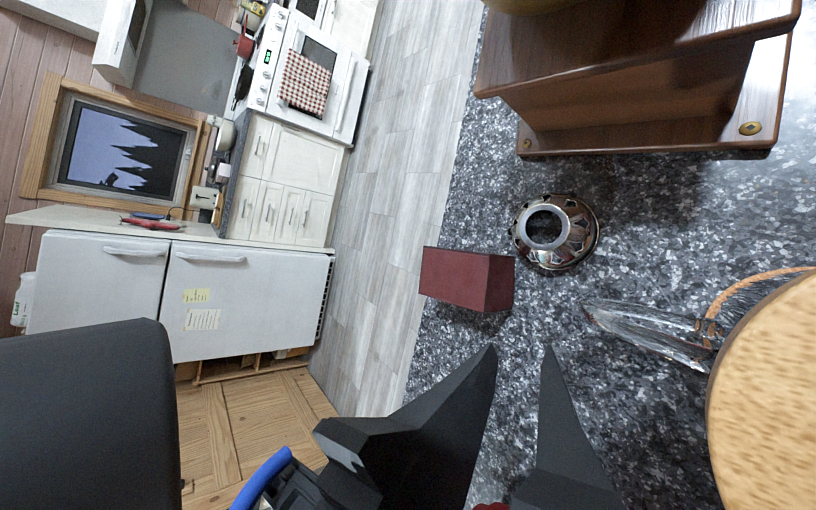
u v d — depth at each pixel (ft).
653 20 0.366
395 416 0.317
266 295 6.052
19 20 4.684
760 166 0.470
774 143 0.443
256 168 6.055
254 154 5.988
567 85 0.527
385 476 0.248
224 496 4.087
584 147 0.681
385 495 0.242
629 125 0.612
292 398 6.238
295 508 0.303
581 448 0.205
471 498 0.780
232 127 5.782
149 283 4.660
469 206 0.977
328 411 6.140
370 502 0.240
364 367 5.743
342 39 6.919
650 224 0.584
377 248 6.078
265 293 6.032
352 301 6.487
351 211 7.188
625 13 0.394
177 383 5.891
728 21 0.306
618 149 0.626
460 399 0.332
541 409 0.255
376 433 0.256
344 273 6.960
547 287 0.732
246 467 4.389
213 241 5.610
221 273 5.407
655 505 0.497
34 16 4.668
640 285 0.580
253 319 5.927
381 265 5.874
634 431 0.543
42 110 4.995
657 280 0.559
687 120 0.533
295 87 5.896
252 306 5.881
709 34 0.319
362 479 0.256
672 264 0.545
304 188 6.812
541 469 0.200
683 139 0.534
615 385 0.582
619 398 0.572
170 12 6.060
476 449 0.332
